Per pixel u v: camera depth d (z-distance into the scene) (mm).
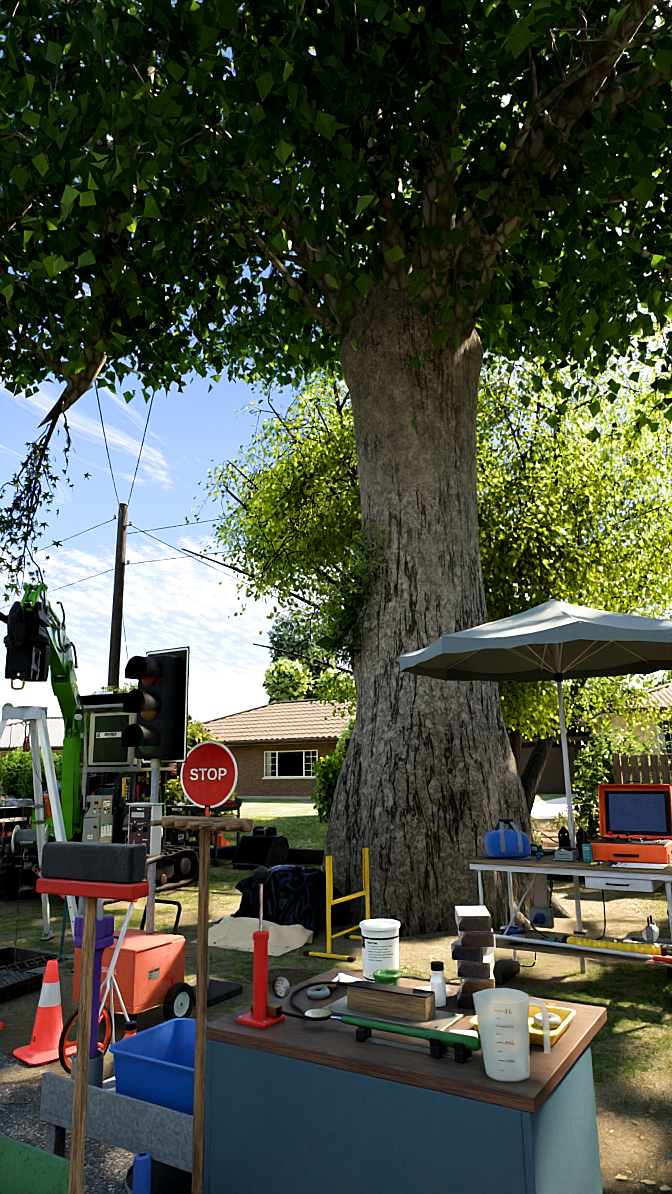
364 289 7700
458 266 8190
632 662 6393
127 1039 2274
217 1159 1848
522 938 4818
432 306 8112
